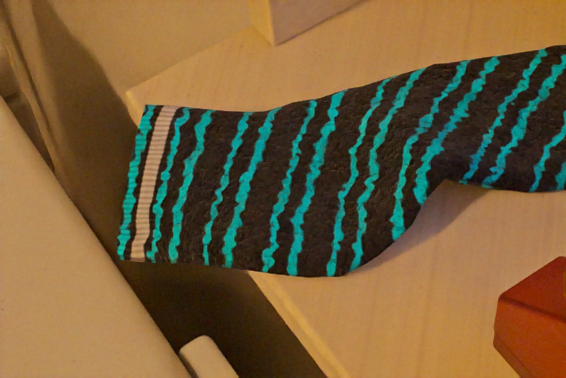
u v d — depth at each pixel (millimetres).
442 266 404
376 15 474
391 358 385
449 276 401
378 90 440
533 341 349
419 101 433
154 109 441
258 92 453
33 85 1247
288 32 464
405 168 406
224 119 435
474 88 439
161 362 620
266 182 418
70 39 915
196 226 414
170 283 1110
